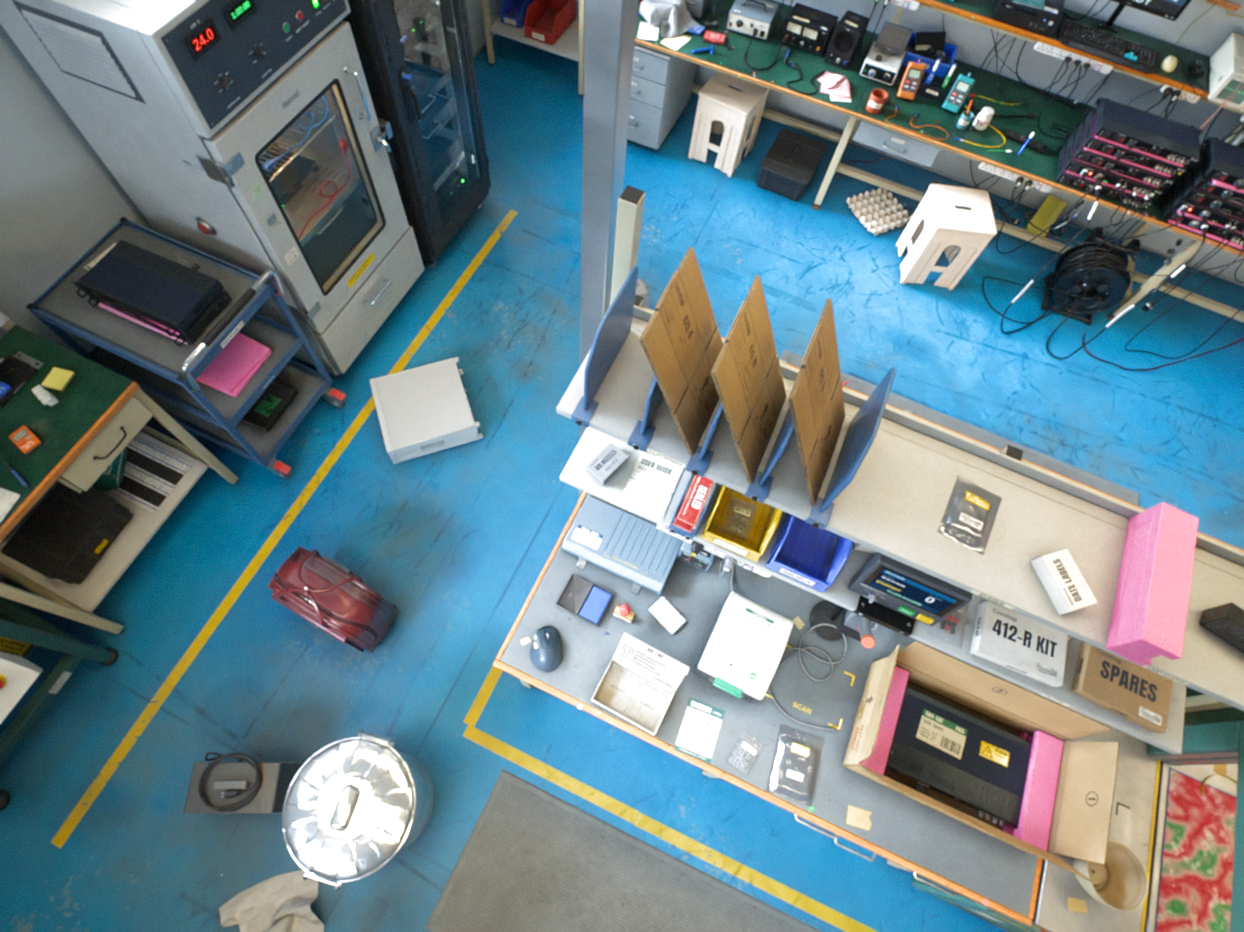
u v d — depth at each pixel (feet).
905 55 11.225
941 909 7.942
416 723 8.555
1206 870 5.770
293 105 7.243
